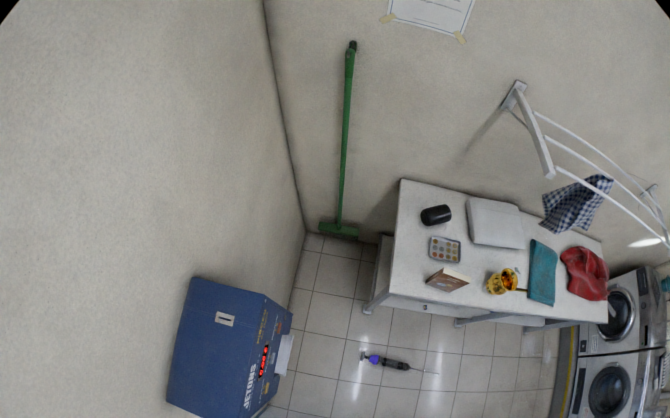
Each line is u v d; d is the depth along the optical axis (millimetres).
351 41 548
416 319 1796
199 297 529
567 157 682
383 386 1639
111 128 227
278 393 1607
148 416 373
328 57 617
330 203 1505
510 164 853
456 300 960
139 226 346
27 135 94
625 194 651
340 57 612
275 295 1391
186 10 236
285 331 847
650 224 680
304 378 1649
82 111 164
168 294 459
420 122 804
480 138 787
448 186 1115
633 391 693
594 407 1012
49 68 78
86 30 95
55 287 182
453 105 690
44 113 106
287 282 1646
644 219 686
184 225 482
